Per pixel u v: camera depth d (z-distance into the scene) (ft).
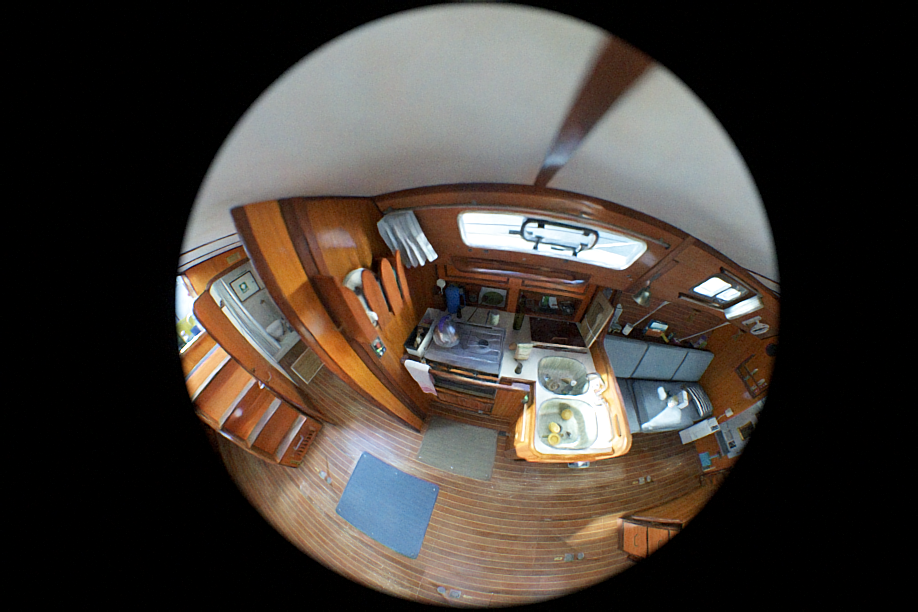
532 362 3.250
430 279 4.075
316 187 0.787
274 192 0.507
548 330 3.872
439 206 1.747
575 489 2.537
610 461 2.926
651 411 2.640
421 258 2.358
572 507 2.126
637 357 3.664
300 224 0.919
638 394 3.302
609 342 3.842
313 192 0.868
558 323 4.148
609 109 0.189
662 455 2.356
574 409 2.628
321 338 1.355
